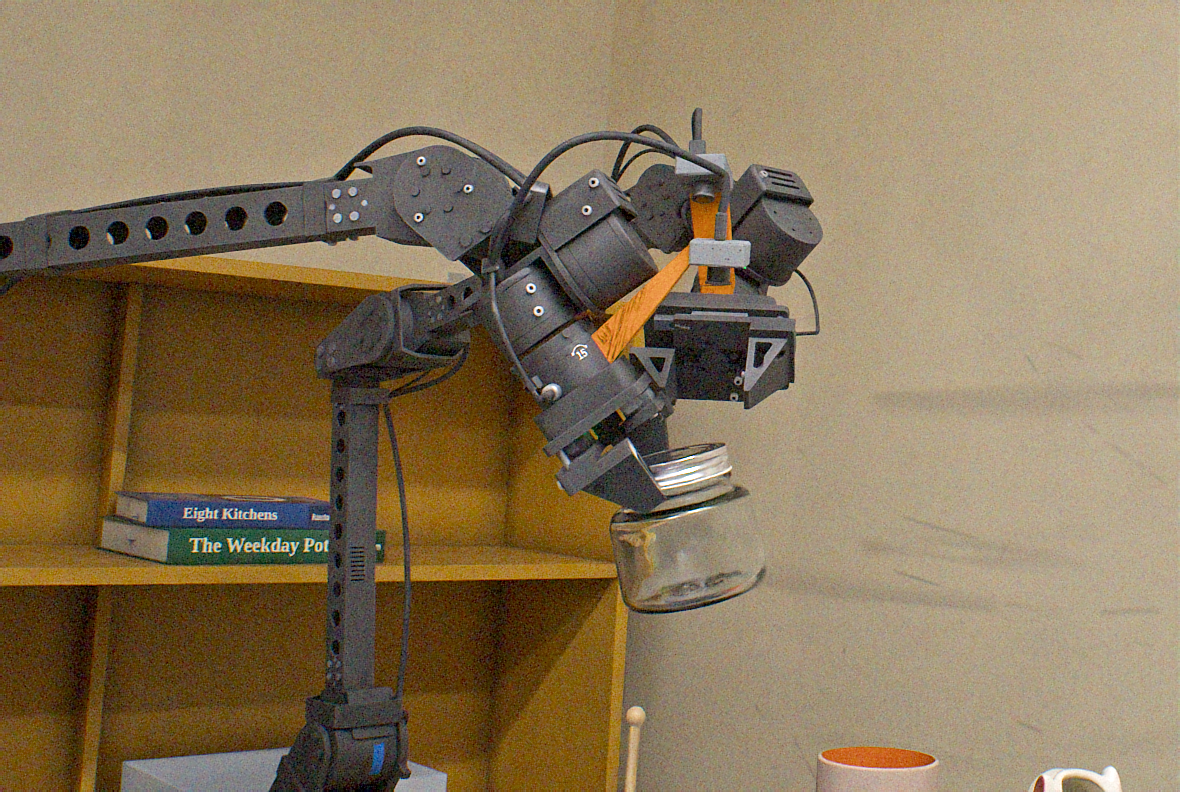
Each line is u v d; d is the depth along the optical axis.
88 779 2.009
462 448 2.438
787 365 1.202
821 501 2.171
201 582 1.869
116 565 1.829
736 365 1.233
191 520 1.926
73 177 2.116
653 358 1.202
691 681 2.320
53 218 1.082
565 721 2.289
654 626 2.400
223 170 2.250
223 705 2.171
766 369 1.181
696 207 1.227
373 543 1.595
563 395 1.043
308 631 2.258
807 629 2.157
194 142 2.226
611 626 2.238
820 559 2.157
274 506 1.985
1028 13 2.016
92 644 2.031
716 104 2.461
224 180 2.250
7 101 2.068
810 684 2.139
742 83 2.421
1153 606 1.761
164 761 2.049
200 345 2.191
